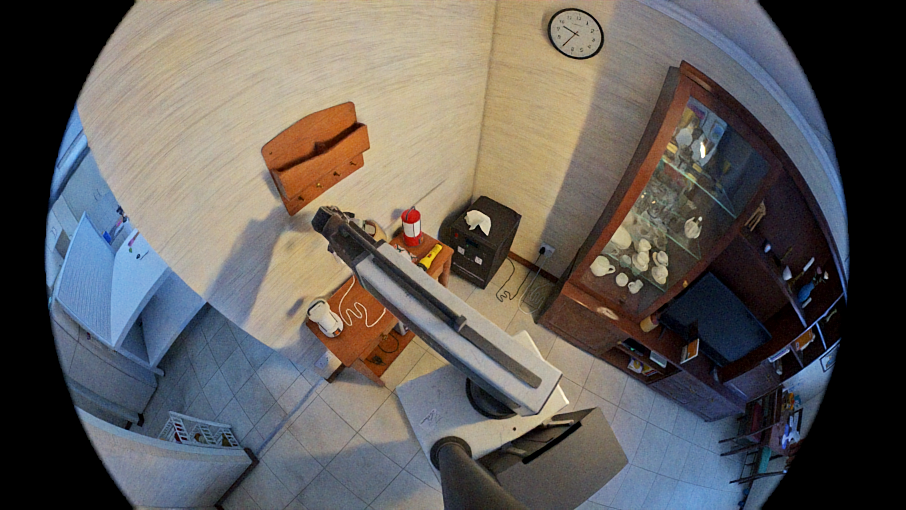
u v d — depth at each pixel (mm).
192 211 433
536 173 1613
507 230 1736
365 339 1050
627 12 568
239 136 468
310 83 560
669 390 1331
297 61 477
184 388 1231
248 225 631
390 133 978
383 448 1336
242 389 1410
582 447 332
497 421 473
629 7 539
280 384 1508
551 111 1250
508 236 1752
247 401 1361
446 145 1390
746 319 730
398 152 1089
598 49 799
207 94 318
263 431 1248
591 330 1544
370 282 501
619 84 889
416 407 488
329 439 1323
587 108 1102
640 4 487
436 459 413
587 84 1004
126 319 789
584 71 961
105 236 972
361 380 1619
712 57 407
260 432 1236
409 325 498
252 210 622
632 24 603
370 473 1211
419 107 1025
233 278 648
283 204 720
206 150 399
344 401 1511
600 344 1578
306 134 648
